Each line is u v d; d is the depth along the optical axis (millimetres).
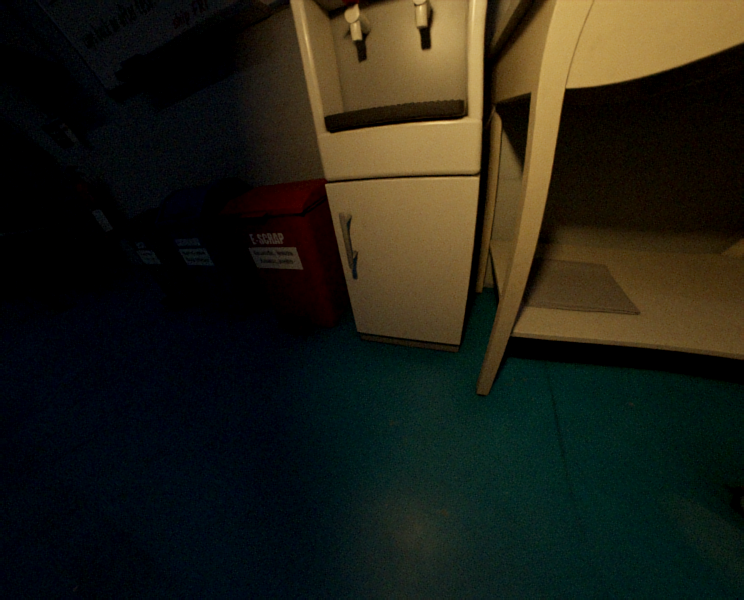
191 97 775
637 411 465
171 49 614
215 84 726
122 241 1584
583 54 192
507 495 403
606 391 520
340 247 584
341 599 315
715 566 312
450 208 452
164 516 423
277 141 817
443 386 630
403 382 658
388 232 523
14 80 936
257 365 767
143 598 345
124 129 947
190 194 744
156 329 993
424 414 577
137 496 456
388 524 398
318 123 427
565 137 559
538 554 325
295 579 338
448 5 329
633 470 386
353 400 634
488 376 535
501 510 384
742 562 316
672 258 583
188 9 593
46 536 431
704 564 313
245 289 935
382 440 539
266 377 725
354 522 407
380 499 438
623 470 389
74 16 707
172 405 661
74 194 1479
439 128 375
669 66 185
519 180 674
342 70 441
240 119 794
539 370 615
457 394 605
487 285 927
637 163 529
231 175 958
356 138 424
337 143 439
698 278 503
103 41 722
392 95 451
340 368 723
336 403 632
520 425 510
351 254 539
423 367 688
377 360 730
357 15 322
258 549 375
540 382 586
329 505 436
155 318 1068
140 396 694
